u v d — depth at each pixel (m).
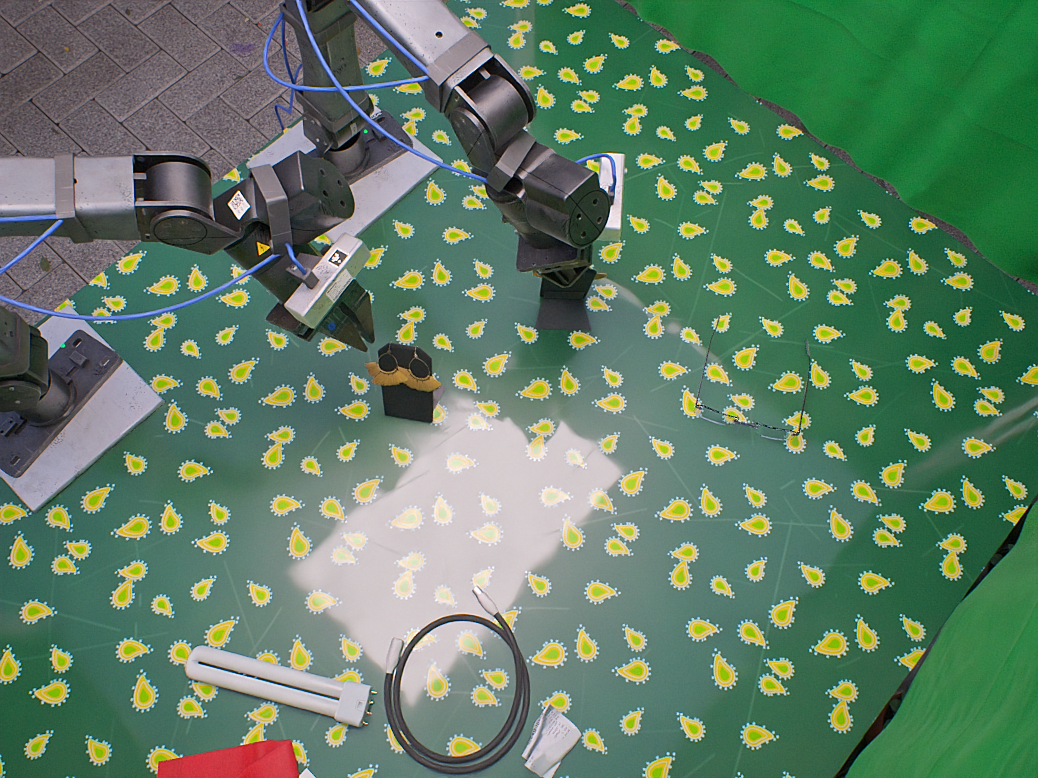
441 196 1.191
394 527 1.020
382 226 1.172
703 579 1.005
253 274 0.817
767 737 0.943
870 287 1.151
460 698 0.952
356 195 1.178
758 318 1.131
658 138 1.234
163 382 1.082
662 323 1.126
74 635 0.969
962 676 0.864
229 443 1.055
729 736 0.943
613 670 0.966
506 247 1.163
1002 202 1.103
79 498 1.026
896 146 1.152
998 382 1.104
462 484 1.041
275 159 1.197
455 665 0.965
